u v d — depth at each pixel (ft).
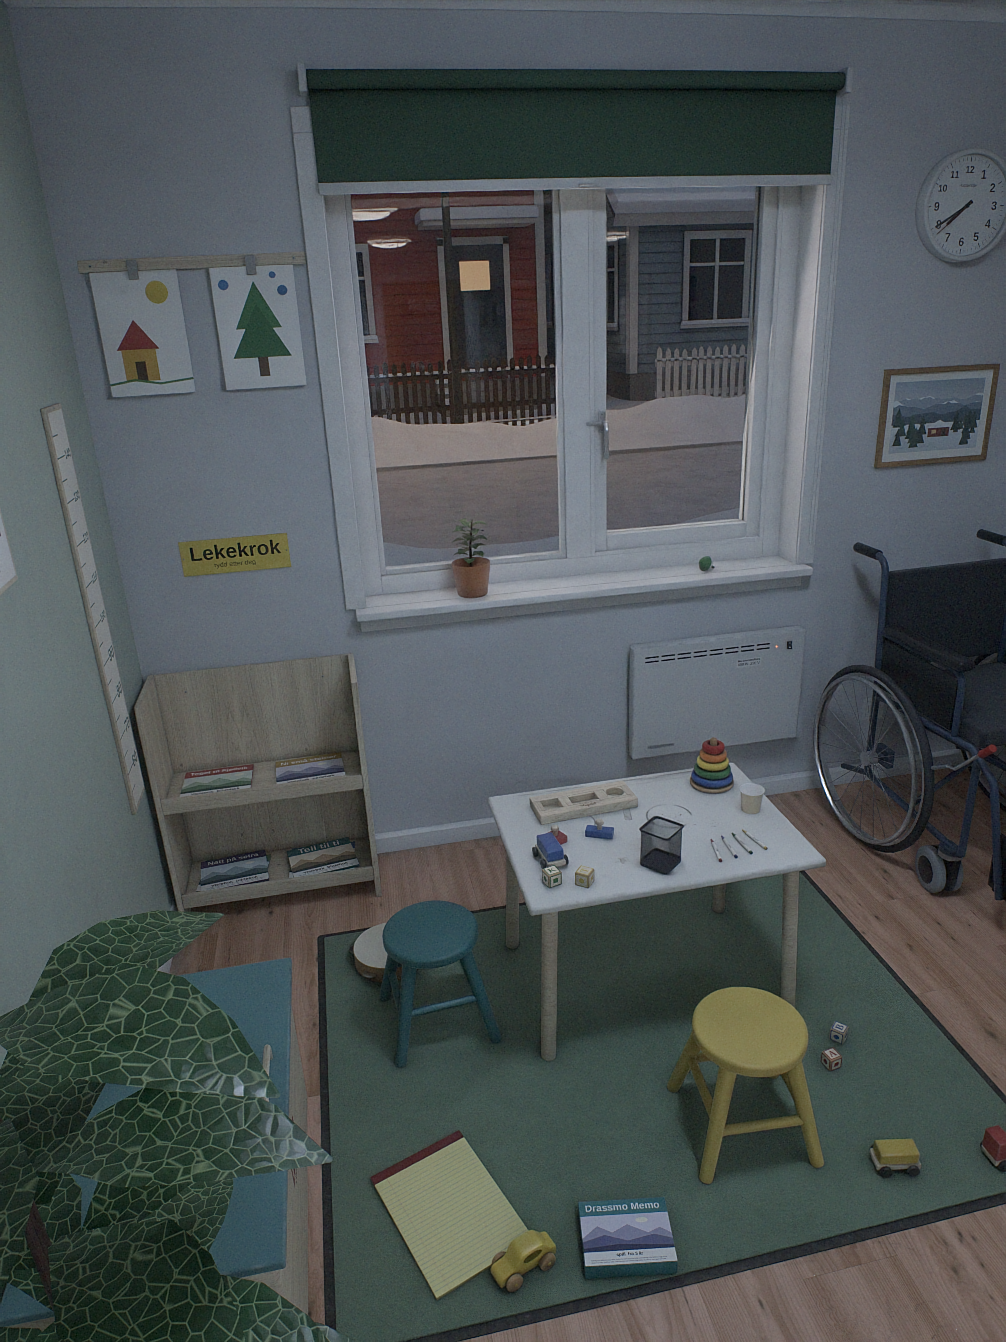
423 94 7.303
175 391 7.735
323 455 8.234
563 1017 7.398
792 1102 6.506
